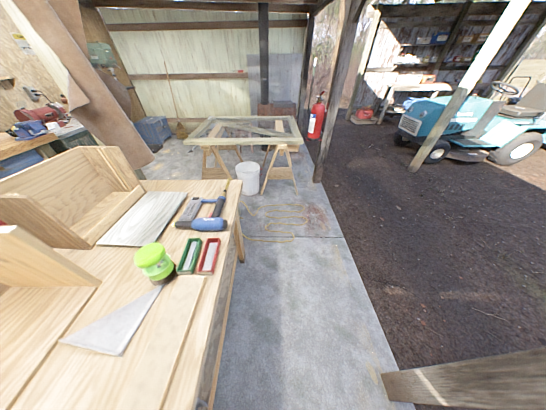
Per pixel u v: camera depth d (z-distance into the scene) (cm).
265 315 116.6
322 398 87.8
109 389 38.6
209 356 81.9
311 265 144.2
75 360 42.5
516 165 269.7
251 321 114.0
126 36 289.5
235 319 115.0
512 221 179.5
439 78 417.7
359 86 432.7
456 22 349.5
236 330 110.4
